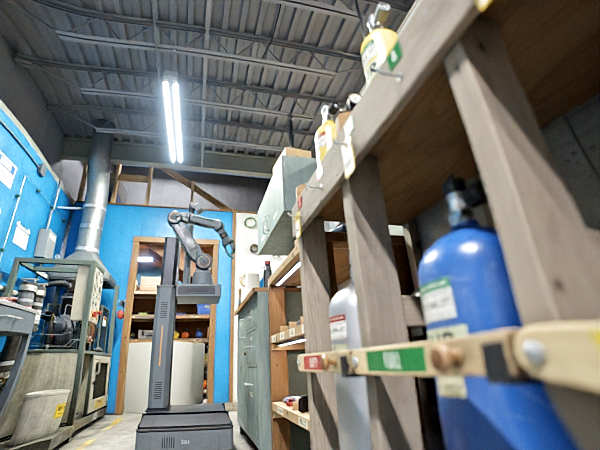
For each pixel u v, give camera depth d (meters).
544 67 0.572
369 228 0.734
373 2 2.664
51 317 2.777
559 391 0.294
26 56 3.017
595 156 0.673
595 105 0.686
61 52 2.984
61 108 3.670
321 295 1.047
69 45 2.963
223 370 3.813
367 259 0.703
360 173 0.787
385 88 0.590
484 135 0.389
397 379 0.620
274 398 1.621
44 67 3.172
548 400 0.378
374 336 0.642
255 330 1.879
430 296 0.503
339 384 0.803
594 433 0.281
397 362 0.491
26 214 2.996
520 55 0.544
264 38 2.999
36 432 2.056
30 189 3.043
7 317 1.846
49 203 3.478
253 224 4.607
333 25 2.940
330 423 0.911
